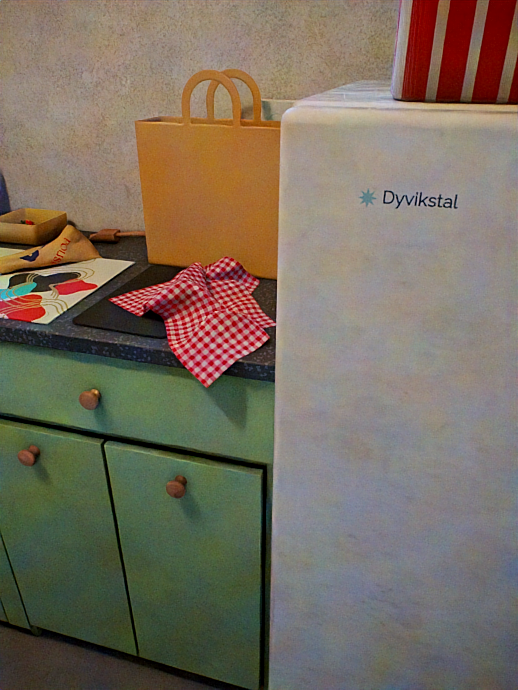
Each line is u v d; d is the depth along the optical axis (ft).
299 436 1.930
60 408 2.963
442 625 2.181
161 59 3.505
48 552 3.644
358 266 1.579
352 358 1.726
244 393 2.574
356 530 2.067
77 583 3.724
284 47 3.280
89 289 3.147
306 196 1.525
